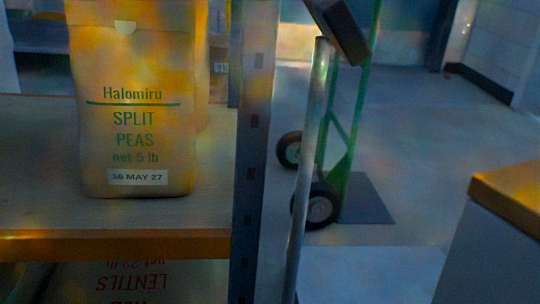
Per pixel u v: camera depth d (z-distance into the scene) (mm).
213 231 618
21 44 2614
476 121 2659
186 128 636
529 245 320
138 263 1004
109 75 597
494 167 2121
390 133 2388
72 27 589
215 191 711
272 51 494
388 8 3405
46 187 683
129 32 598
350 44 698
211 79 1941
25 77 2688
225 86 1696
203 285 988
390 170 2004
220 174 761
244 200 584
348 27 685
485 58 3236
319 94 843
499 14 3090
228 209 669
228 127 942
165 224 624
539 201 327
